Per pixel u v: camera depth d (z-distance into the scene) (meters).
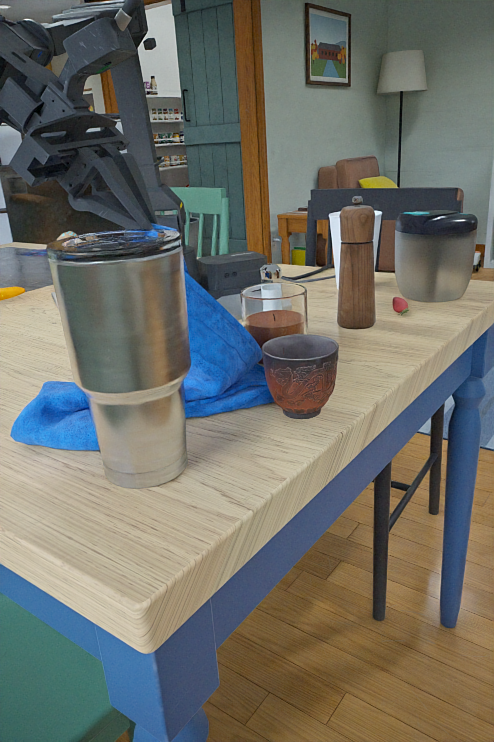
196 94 4.577
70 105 0.513
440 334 0.787
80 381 0.443
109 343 0.417
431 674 1.161
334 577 1.432
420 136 4.794
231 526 0.422
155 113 5.663
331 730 1.065
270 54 3.521
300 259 3.854
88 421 0.545
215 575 0.411
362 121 4.594
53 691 0.646
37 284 1.239
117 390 0.431
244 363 0.625
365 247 0.790
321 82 3.973
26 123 0.528
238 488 0.468
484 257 4.405
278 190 3.831
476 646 1.217
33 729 0.605
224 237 1.783
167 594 0.370
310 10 3.745
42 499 0.470
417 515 1.641
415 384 0.684
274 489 0.464
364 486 0.717
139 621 0.359
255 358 0.645
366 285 0.807
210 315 0.596
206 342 0.588
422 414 0.852
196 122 4.667
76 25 0.665
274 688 1.153
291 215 3.698
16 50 0.528
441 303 0.925
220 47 4.317
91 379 0.433
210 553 0.401
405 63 4.305
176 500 0.458
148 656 0.402
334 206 1.511
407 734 1.049
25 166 0.482
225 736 1.066
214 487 0.472
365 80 4.520
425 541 1.536
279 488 0.466
